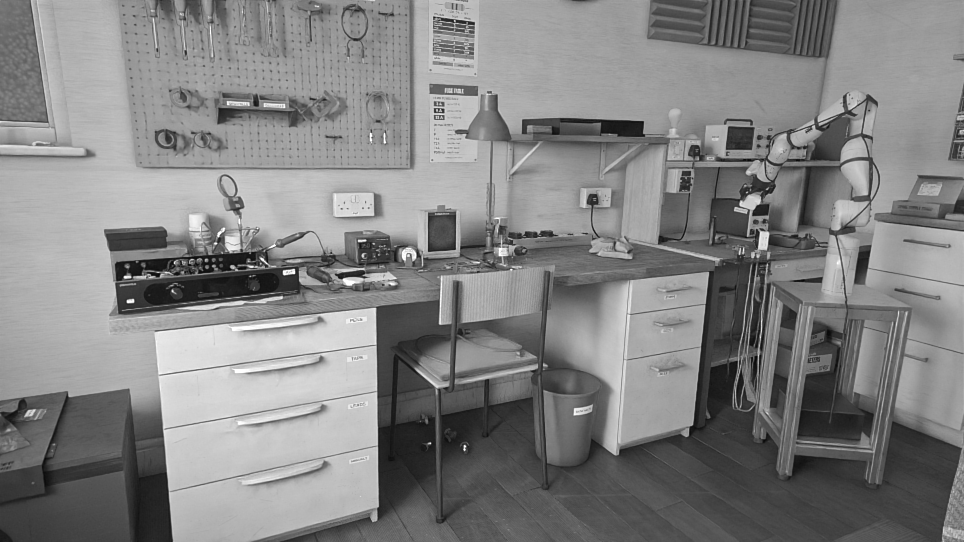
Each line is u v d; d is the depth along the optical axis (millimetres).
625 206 2827
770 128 2858
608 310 2300
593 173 2766
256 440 1659
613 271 2111
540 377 2044
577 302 2473
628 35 2700
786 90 3226
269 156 2097
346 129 2197
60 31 1794
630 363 2246
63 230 1893
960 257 2365
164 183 1990
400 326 2479
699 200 3104
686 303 2316
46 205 1861
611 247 2341
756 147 2850
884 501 2091
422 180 2394
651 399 2335
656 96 2841
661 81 2836
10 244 1842
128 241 1818
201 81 1959
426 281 1890
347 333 1716
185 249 1880
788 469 2186
